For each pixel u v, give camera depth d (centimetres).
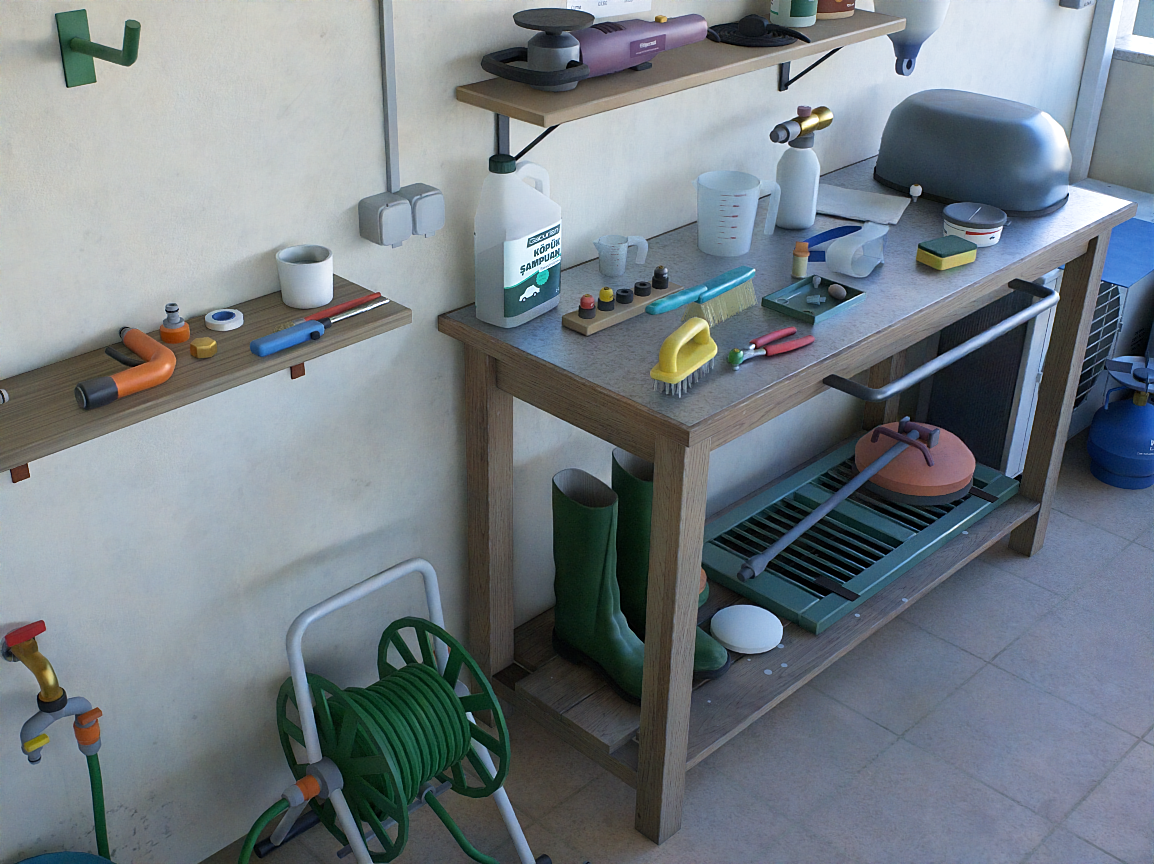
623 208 259.3
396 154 214.4
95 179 181.5
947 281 250.8
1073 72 371.6
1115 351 368.7
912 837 249.1
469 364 237.2
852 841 247.9
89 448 195.3
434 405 241.9
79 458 194.7
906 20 277.3
